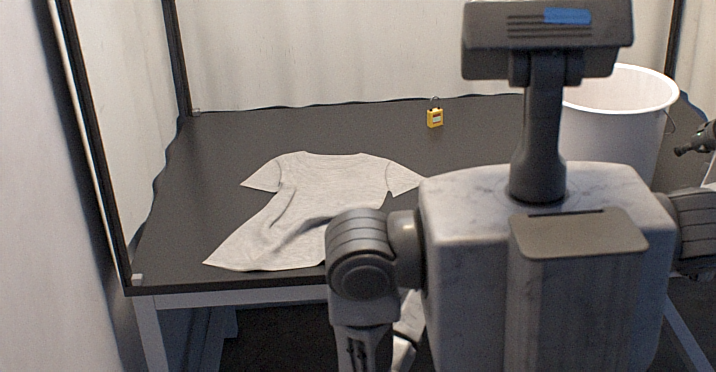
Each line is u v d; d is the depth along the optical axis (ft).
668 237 3.081
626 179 3.390
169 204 6.142
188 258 5.473
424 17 7.329
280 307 9.289
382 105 7.610
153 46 6.694
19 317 3.828
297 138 7.063
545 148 3.108
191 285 5.228
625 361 2.970
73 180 4.770
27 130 4.104
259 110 7.652
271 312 9.215
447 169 6.416
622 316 2.813
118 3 5.773
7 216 3.775
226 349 8.685
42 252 4.186
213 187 6.346
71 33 4.392
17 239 3.873
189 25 7.288
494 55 3.209
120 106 5.501
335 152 6.783
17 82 4.019
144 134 6.301
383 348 3.858
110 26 5.394
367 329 3.623
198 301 5.332
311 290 5.324
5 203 3.763
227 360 8.527
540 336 2.835
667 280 3.187
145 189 5.988
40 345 4.064
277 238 5.623
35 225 4.117
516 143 6.762
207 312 9.114
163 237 5.727
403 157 6.639
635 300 2.846
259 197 6.168
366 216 3.466
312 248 5.489
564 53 2.965
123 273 5.177
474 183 3.425
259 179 6.410
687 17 7.294
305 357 8.508
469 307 3.189
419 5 7.286
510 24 2.957
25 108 4.099
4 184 3.768
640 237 2.745
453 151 6.690
